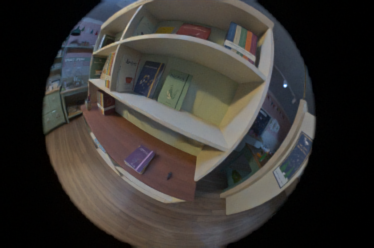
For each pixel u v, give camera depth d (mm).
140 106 275
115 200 317
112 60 243
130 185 610
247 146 906
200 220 351
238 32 112
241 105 240
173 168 372
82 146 538
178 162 421
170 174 320
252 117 163
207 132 279
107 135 355
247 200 317
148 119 512
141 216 289
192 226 264
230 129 266
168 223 291
